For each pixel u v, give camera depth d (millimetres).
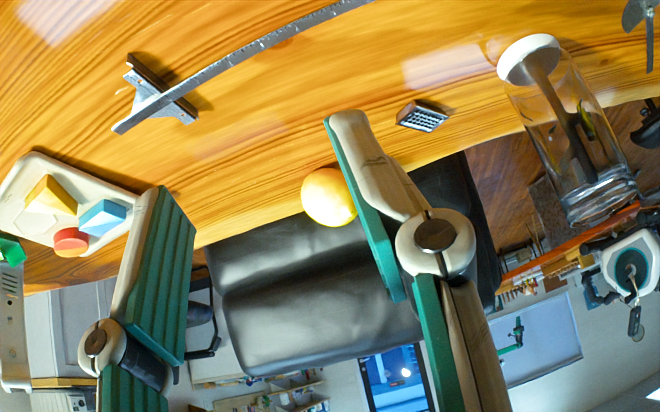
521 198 3422
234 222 538
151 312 102
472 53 312
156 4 205
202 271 3275
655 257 1474
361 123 119
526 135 2230
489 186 2922
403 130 414
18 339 429
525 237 5221
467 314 73
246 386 4110
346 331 643
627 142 2716
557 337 5324
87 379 1482
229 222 534
